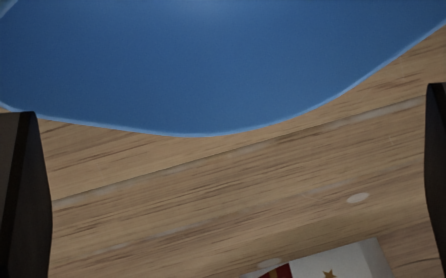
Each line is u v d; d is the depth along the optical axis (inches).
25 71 10.77
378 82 16.20
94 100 11.22
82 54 11.35
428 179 7.54
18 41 10.84
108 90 11.39
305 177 18.45
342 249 22.11
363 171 18.82
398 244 29.00
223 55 12.25
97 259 19.30
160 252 19.71
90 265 19.45
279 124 16.58
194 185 17.68
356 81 11.73
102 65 11.46
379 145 18.08
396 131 17.78
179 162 16.85
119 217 18.03
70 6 11.39
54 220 17.54
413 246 29.42
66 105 10.97
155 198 17.74
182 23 12.20
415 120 17.60
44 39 11.09
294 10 12.18
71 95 11.06
